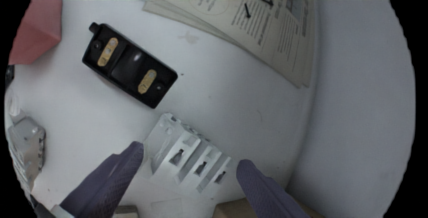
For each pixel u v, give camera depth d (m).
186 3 0.180
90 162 0.162
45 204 0.103
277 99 0.286
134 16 0.162
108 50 0.129
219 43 0.218
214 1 0.196
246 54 0.240
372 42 0.191
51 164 0.127
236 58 0.234
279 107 0.292
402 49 0.086
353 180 0.204
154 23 0.175
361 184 0.179
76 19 0.124
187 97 0.211
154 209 0.213
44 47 0.095
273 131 0.296
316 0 0.330
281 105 0.294
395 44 0.112
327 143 0.300
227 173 0.154
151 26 0.174
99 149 0.167
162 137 0.152
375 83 0.195
